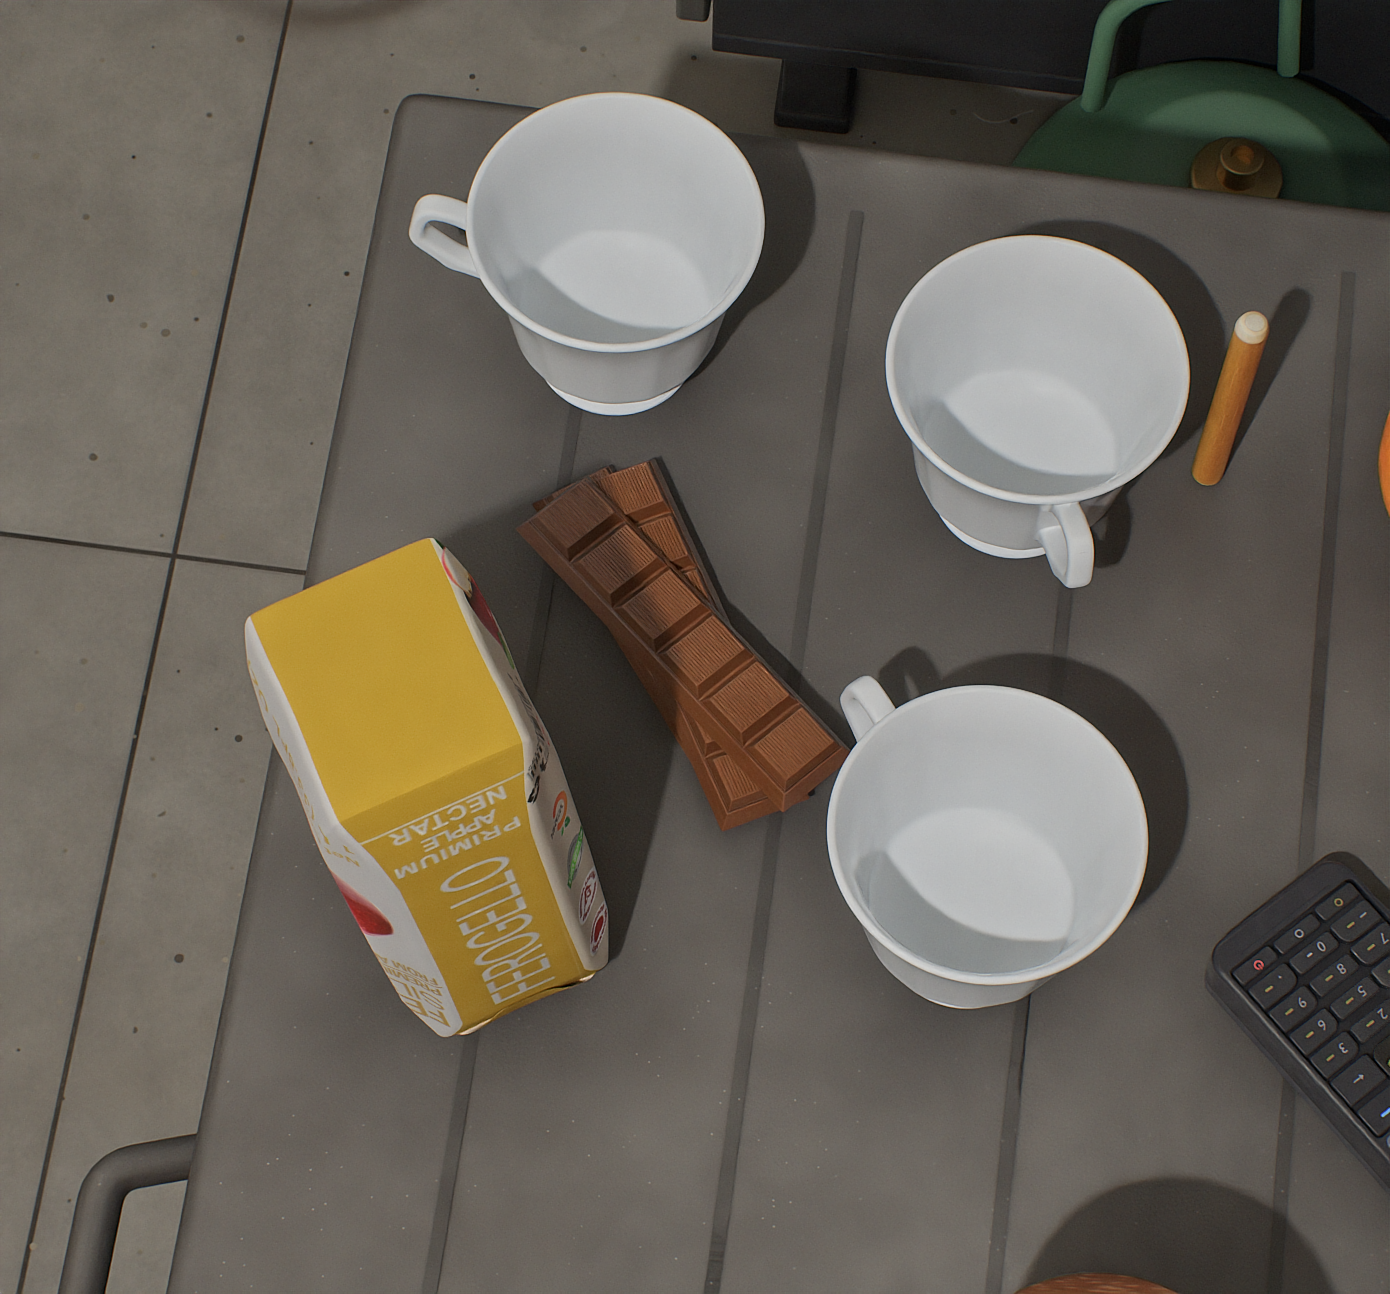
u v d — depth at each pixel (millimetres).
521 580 1188
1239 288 1233
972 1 1758
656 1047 1127
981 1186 1111
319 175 1895
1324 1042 1107
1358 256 1239
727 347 1222
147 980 1723
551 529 1163
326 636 960
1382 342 1226
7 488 1823
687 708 1149
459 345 1222
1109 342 1166
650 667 1154
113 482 1825
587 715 1170
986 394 1196
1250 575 1192
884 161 1251
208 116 1907
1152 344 1146
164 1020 1716
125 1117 1697
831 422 1211
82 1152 1690
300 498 1822
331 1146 1114
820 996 1134
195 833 1752
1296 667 1179
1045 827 1126
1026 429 1194
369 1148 1114
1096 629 1184
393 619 960
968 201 1245
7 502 1820
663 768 1163
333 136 1904
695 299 1208
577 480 1203
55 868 1745
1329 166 1654
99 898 1739
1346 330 1227
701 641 1148
